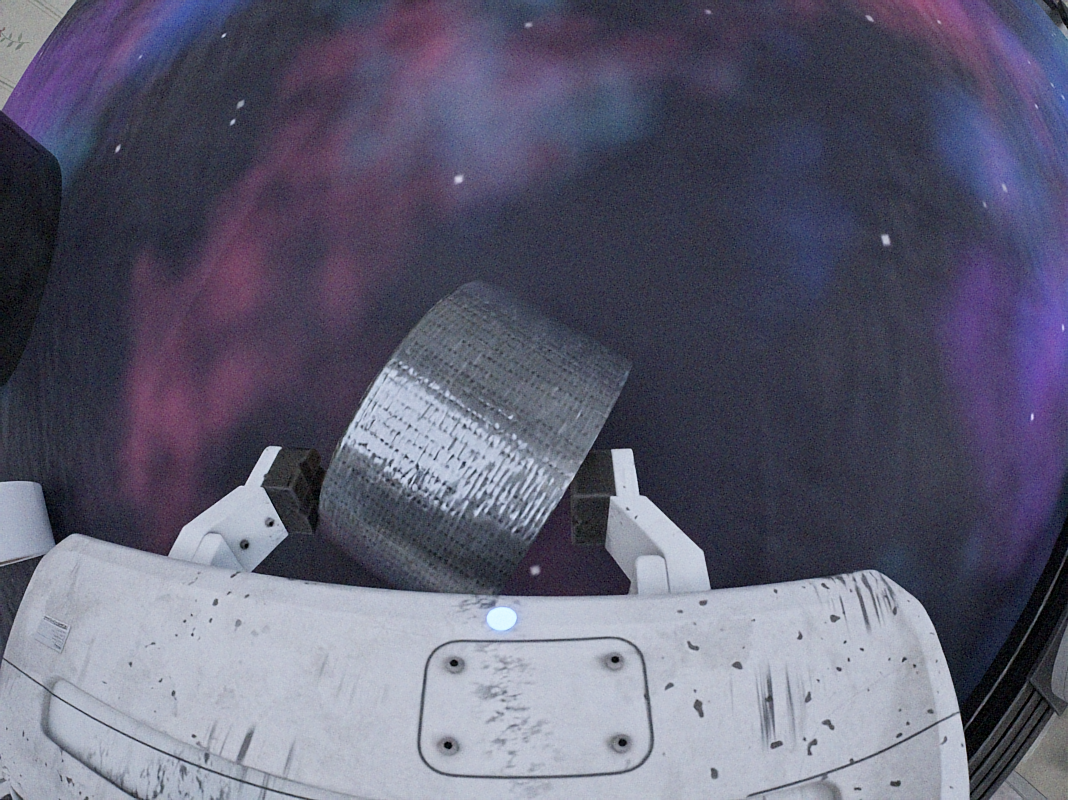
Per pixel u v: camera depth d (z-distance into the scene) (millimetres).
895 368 189
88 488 227
